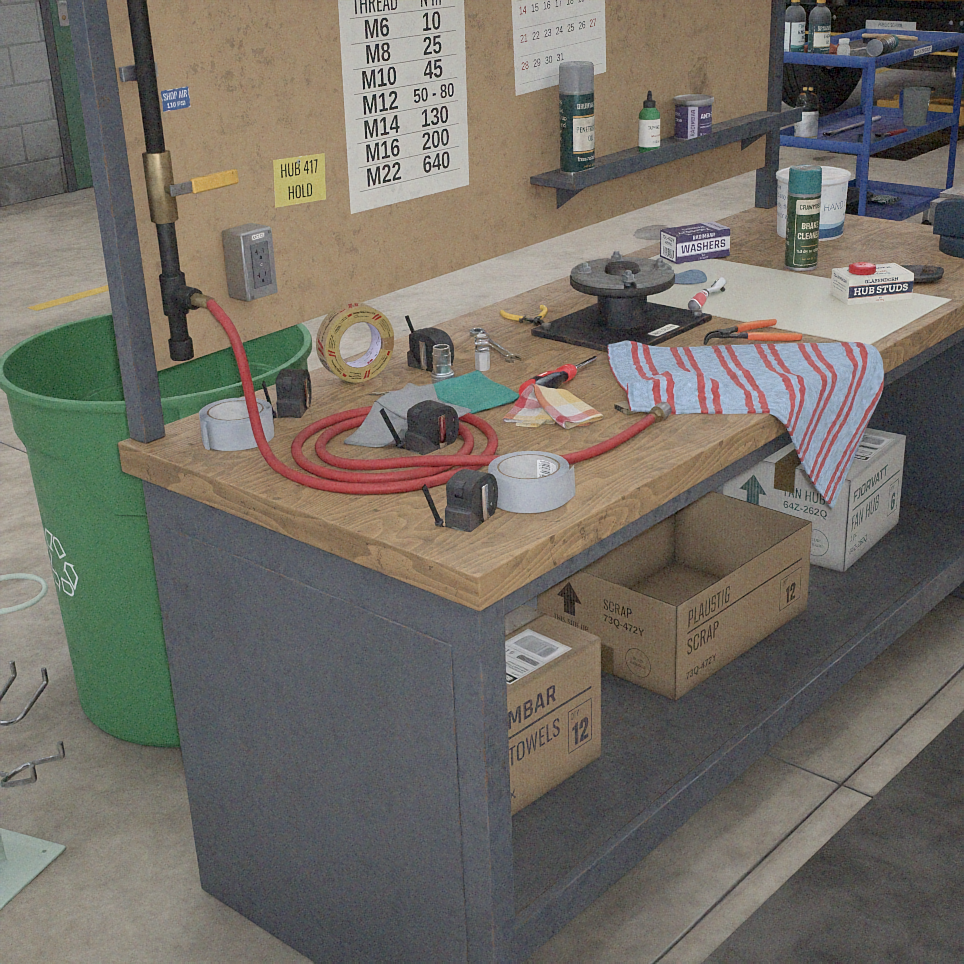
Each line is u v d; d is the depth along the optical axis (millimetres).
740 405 2249
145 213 2118
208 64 2139
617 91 2907
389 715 2009
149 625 2847
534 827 2352
